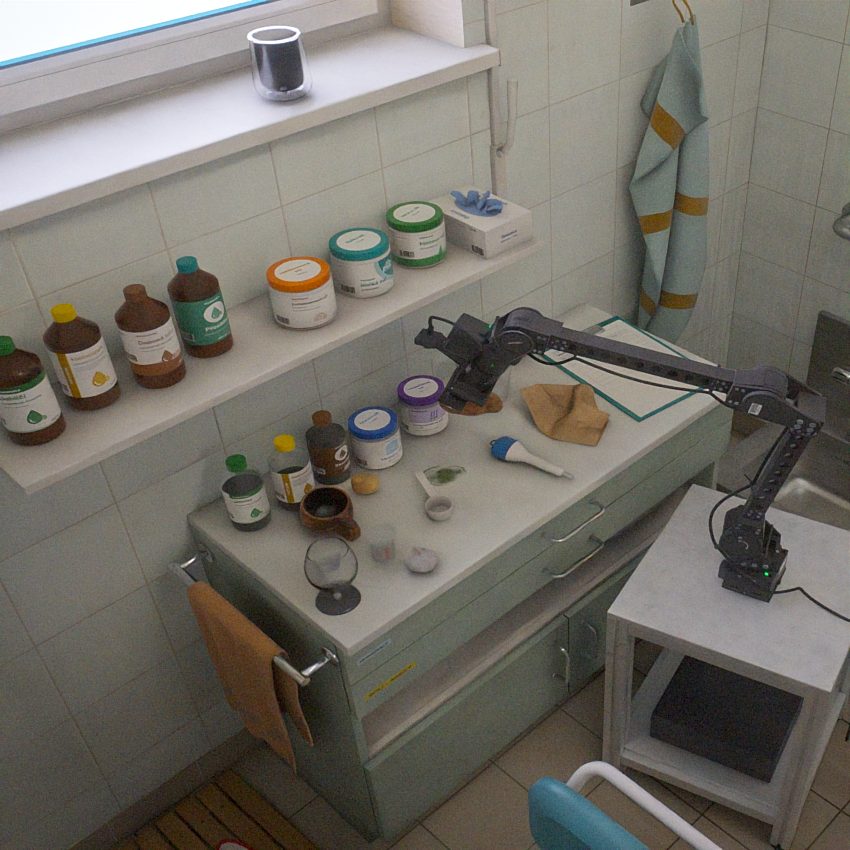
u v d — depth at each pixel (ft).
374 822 7.157
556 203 7.778
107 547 6.276
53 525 5.933
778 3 8.485
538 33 6.861
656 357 5.958
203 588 6.367
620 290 8.898
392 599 6.050
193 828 7.547
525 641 7.489
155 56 5.732
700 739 7.515
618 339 8.137
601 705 8.504
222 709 7.706
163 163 5.226
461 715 7.172
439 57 6.346
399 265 6.467
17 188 4.936
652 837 7.608
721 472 9.412
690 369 5.929
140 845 7.439
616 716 7.388
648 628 6.633
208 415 6.363
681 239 8.417
